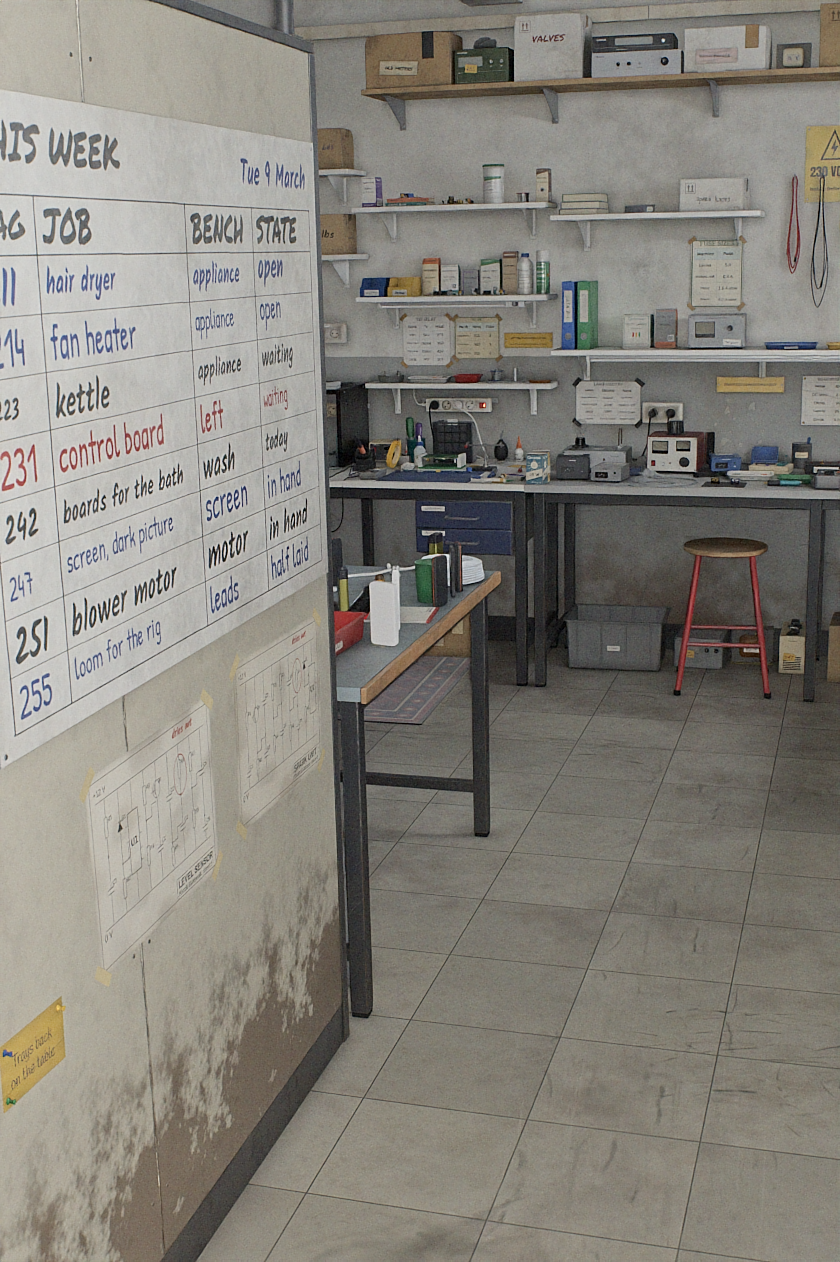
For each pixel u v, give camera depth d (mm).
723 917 3816
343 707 3187
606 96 5931
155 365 2220
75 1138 2114
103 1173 2200
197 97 2341
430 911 3891
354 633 3467
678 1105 2980
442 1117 2958
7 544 1856
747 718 5421
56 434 1957
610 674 6021
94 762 2123
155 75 2201
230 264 2462
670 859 4187
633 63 5632
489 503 5739
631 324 5980
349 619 3536
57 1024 2051
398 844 4338
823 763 4932
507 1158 2818
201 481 2394
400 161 6209
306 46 2766
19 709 1901
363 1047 3228
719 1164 2782
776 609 6218
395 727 5408
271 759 2770
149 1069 2335
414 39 5804
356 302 6171
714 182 5683
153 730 2298
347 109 6218
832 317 5894
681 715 5473
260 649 2695
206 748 2489
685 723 5380
